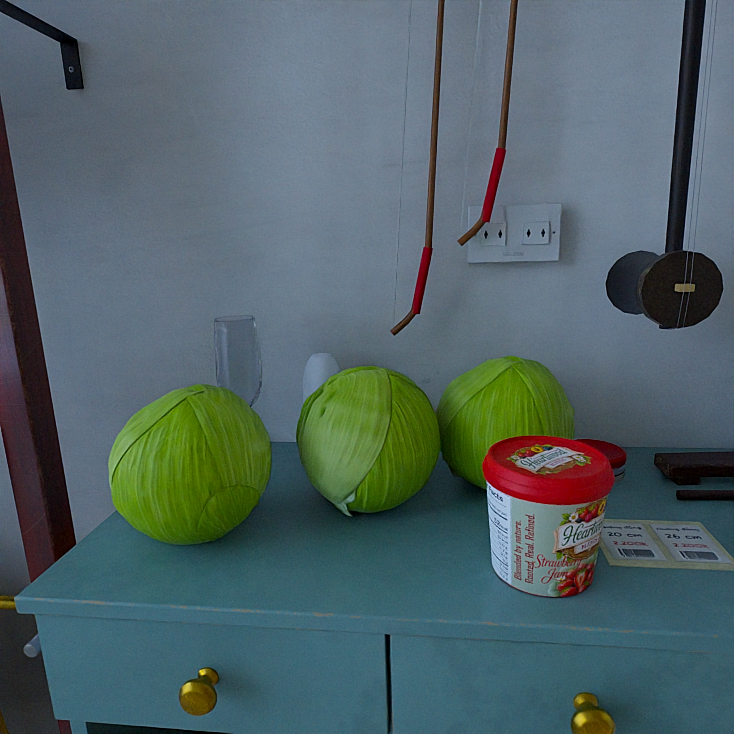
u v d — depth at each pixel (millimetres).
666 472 687
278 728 508
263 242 806
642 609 462
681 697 452
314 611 472
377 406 578
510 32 663
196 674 505
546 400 610
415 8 712
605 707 463
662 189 728
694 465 676
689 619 449
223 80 760
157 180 803
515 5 656
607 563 528
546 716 472
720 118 701
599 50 699
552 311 781
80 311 865
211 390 570
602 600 475
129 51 766
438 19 671
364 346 825
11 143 815
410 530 598
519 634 451
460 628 456
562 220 752
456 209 764
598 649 451
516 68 715
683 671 447
